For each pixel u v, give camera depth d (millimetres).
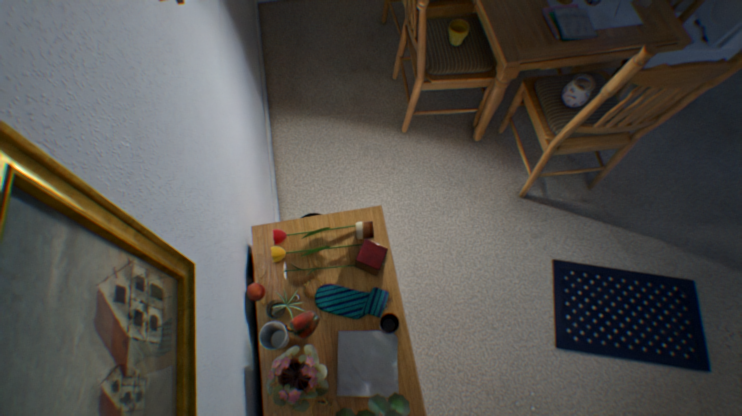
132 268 560
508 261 2157
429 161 2399
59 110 507
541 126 1976
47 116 483
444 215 2257
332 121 2497
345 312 1292
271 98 2556
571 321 2031
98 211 489
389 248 1390
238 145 1533
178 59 997
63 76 526
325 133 2459
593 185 2309
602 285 2112
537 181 2365
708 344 2010
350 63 2694
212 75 1309
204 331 876
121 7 728
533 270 2141
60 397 389
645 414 1871
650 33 1835
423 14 1689
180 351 655
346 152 2408
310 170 2350
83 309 444
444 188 2327
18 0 465
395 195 2299
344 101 2563
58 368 393
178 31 1032
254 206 1651
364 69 2677
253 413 1151
